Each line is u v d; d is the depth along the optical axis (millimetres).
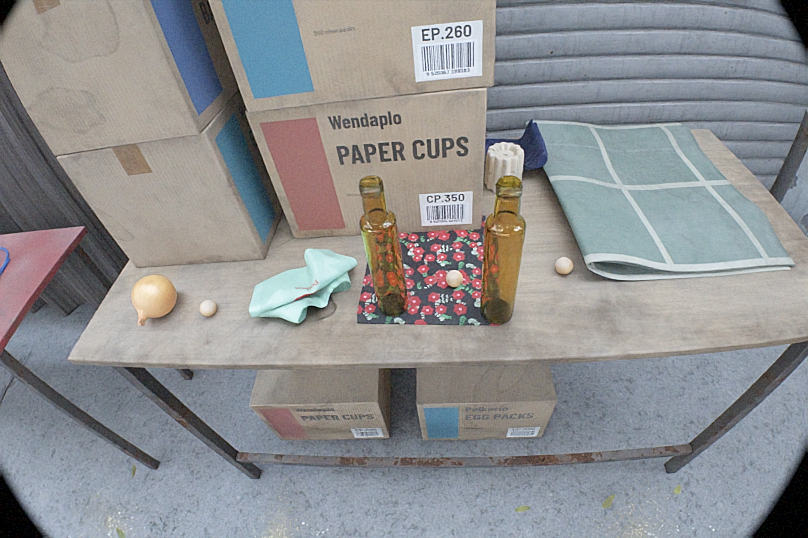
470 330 586
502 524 1026
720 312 550
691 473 1033
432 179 665
